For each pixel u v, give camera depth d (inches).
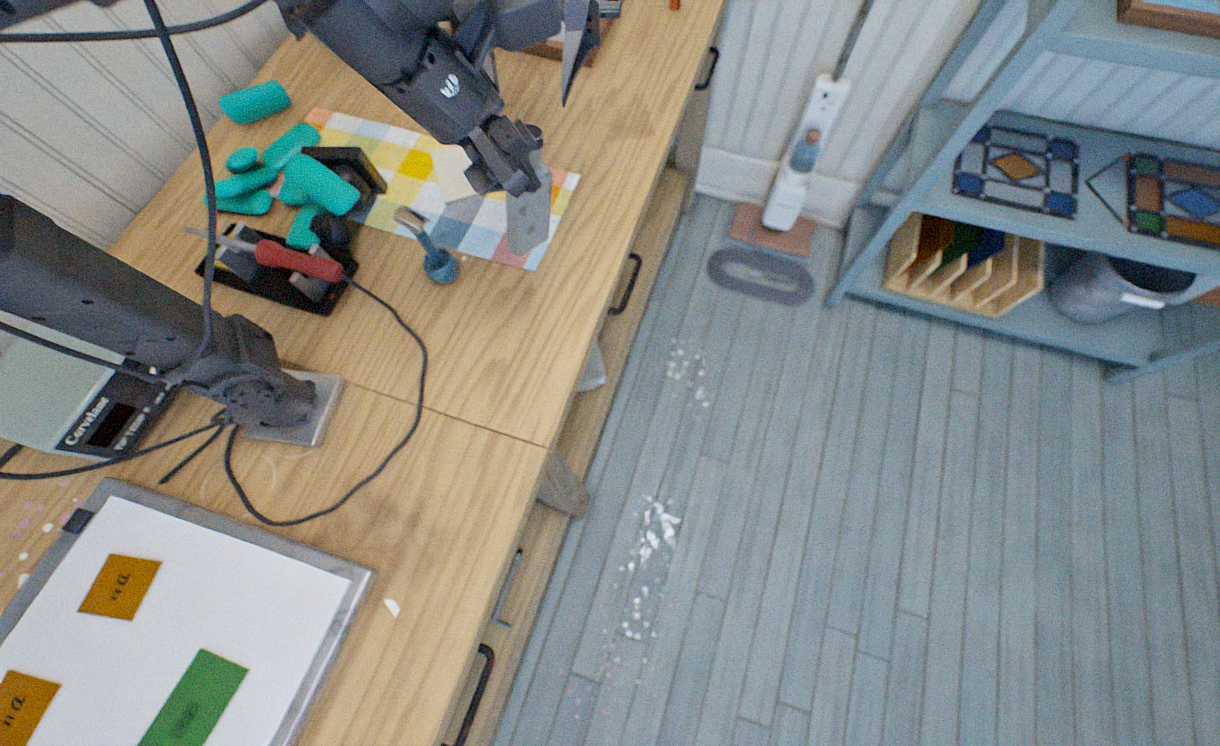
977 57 45.95
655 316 63.63
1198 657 49.99
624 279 56.49
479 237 27.35
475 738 40.82
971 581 52.31
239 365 18.10
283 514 22.13
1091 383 60.25
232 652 19.45
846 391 59.93
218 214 28.04
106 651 19.51
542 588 44.88
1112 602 51.68
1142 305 52.22
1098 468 56.59
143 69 27.32
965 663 49.63
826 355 61.64
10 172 23.75
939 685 48.95
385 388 24.27
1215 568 52.95
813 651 49.98
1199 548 53.58
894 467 56.63
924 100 48.47
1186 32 30.52
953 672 49.35
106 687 19.09
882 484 55.94
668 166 63.48
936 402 59.41
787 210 59.77
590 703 48.41
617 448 57.51
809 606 51.45
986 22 41.47
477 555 21.50
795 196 57.35
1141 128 47.49
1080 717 48.14
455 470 22.82
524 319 25.61
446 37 12.27
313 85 31.64
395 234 27.54
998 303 56.99
